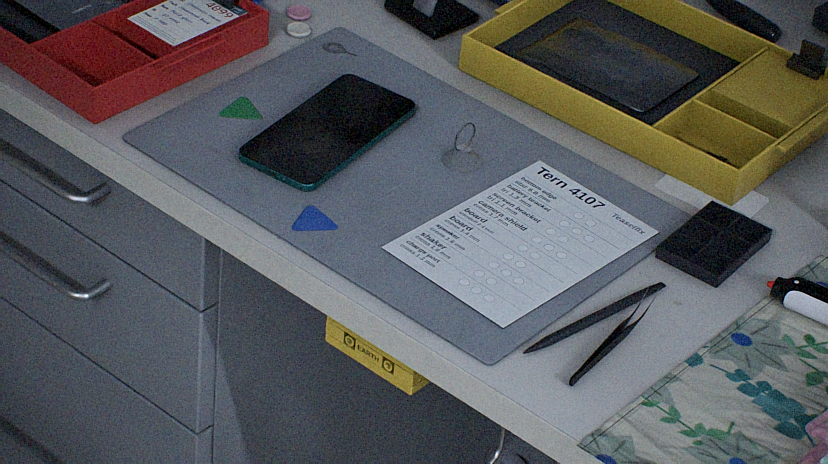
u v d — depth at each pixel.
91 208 1.808
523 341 1.555
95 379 1.924
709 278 1.633
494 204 1.689
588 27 1.922
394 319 1.566
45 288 1.915
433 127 1.773
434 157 1.737
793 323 1.605
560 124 1.800
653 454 1.470
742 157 1.779
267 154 1.704
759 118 1.793
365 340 1.594
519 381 1.522
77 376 1.943
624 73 1.856
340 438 2.051
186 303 1.776
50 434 2.022
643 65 1.869
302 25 1.886
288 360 1.906
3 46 1.783
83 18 1.843
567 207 1.695
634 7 1.954
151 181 1.687
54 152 1.810
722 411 1.514
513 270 1.621
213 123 1.747
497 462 1.871
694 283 1.636
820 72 1.837
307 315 1.896
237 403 1.872
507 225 1.668
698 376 1.543
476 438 2.293
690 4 1.988
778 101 1.806
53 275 1.838
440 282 1.600
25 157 1.844
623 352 1.560
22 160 1.791
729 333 1.587
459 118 1.788
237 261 1.767
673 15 1.928
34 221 1.879
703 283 1.637
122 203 1.773
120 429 1.931
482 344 1.547
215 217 1.650
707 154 1.718
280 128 1.735
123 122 1.741
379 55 1.857
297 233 1.636
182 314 1.783
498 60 1.820
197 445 1.857
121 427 1.929
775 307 1.619
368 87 1.796
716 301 1.620
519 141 1.768
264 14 1.834
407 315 1.569
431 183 1.707
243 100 1.778
